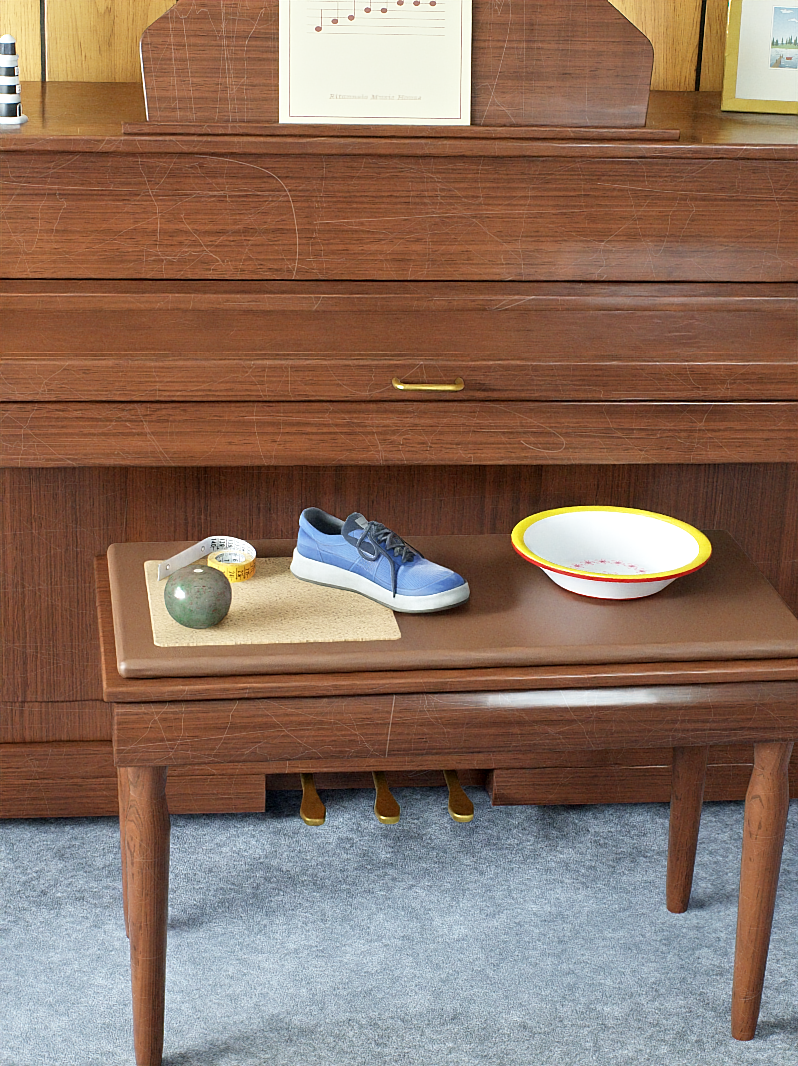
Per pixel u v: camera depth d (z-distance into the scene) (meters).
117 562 2.481
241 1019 2.540
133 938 2.368
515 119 2.696
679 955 2.702
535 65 2.689
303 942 2.699
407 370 2.454
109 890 2.797
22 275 2.647
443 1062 2.476
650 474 2.846
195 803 2.923
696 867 2.904
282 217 2.660
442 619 2.364
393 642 2.303
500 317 2.631
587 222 2.706
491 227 2.694
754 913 2.469
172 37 2.631
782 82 2.840
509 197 2.684
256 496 2.793
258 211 2.654
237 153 2.603
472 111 2.688
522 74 2.689
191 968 2.636
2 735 2.872
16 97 2.623
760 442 2.554
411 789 3.079
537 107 2.697
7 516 2.763
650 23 2.989
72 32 2.904
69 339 2.481
